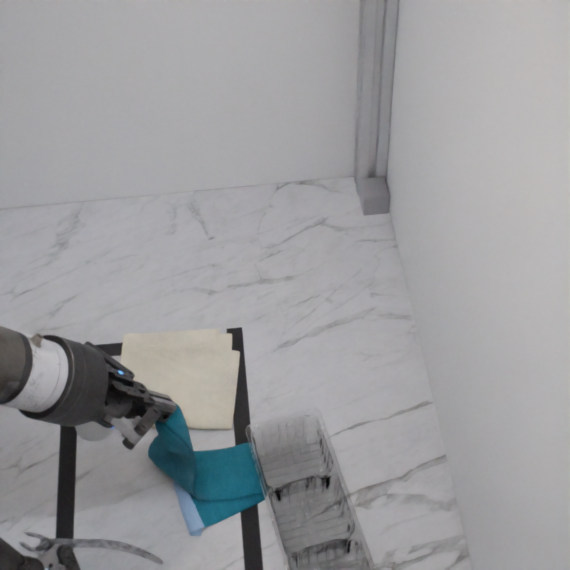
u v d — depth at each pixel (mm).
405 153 1189
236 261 1310
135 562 1046
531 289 718
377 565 1037
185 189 1391
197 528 1060
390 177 1322
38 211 1379
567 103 603
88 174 1349
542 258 684
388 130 1289
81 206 1383
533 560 786
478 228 860
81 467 1121
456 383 1020
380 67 1217
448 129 940
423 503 1080
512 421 809
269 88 1264
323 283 1282
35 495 1100
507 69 724
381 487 1094
